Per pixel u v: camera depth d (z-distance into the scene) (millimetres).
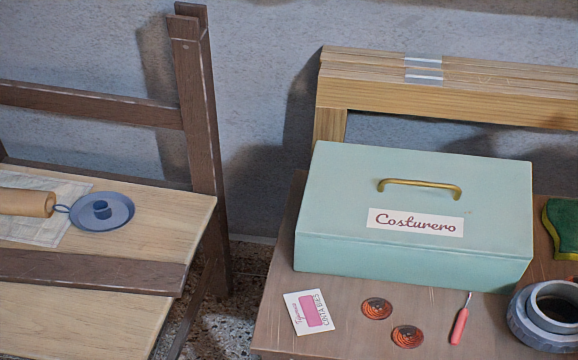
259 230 1722
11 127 1513
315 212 1012
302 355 1000
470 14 1122
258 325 1026
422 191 1039
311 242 1010
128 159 1553
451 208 1020
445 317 1037
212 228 1490
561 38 1138
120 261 1261
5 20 1261
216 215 1446
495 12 1113
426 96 1162
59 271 1246
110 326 1205
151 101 1227
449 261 1005
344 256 1030
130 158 1550
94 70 1337
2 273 1242
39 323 1206
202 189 1379
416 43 1184
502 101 1150
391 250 1001
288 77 1287
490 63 1184
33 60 1335
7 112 1473
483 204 1025
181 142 1481
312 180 1049
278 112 1367
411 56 1191
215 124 1254
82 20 1237
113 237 1319
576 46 1147
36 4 1221
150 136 1478
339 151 1085
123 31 1246
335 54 1192
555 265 1096
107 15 1220
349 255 1026
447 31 1156
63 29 1261
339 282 1072
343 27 1176
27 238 1314
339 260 1041
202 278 1554
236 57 1263
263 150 1468
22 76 1376
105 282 1233
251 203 1632
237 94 1340
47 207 1343
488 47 1172
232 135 1441
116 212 1352
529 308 967
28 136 1531
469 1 1102
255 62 1267
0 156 1449
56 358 1168
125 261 1261
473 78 1161
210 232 1505
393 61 1182
